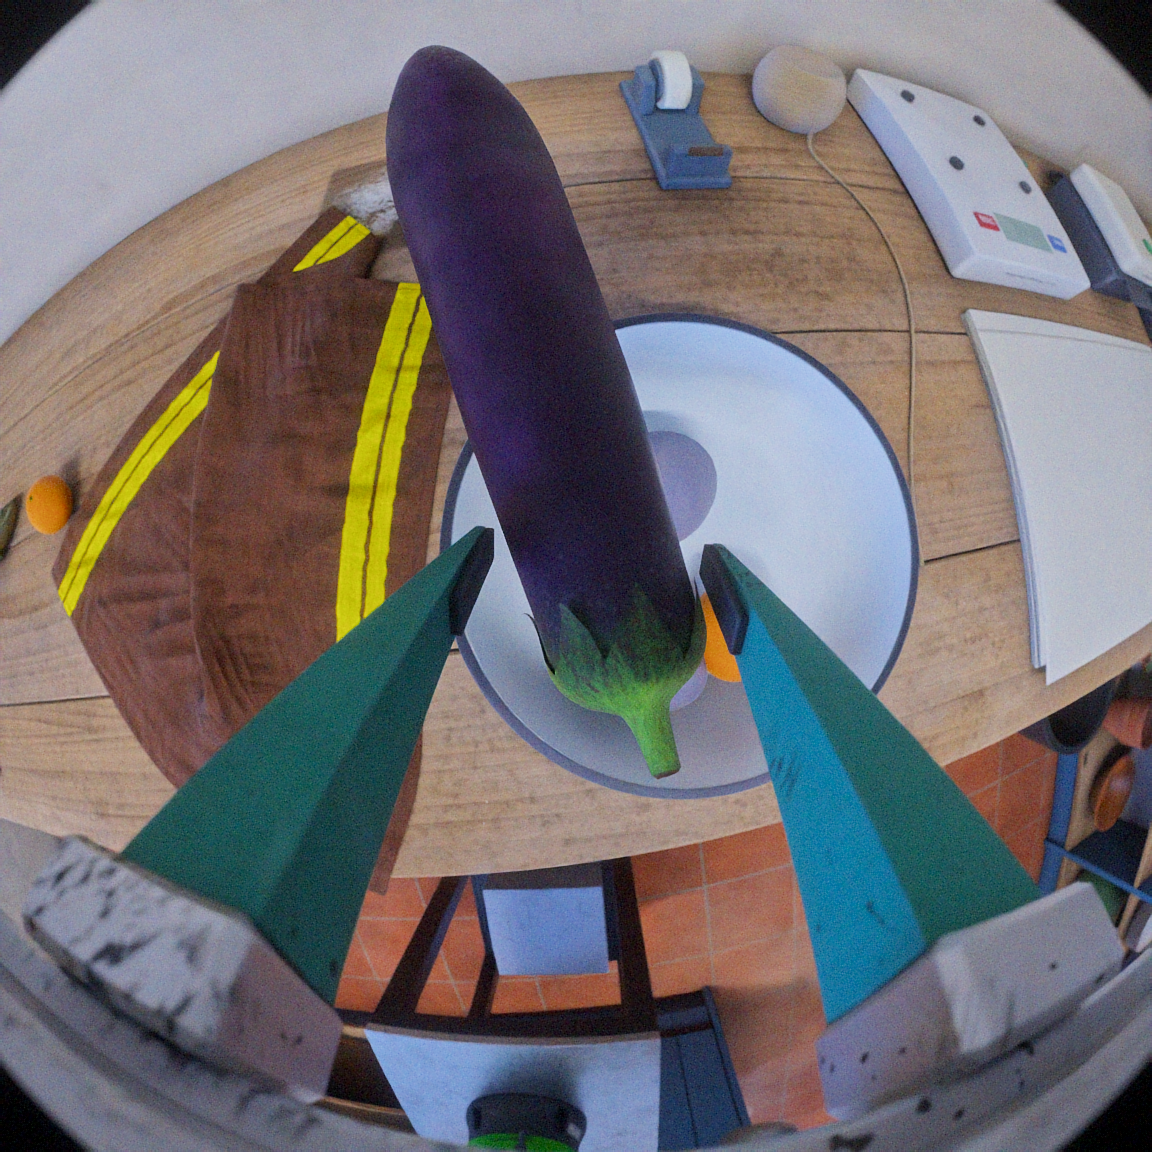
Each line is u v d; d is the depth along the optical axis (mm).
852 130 303
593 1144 400
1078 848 988
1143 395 280
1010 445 287
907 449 298
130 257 316
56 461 313
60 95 100
